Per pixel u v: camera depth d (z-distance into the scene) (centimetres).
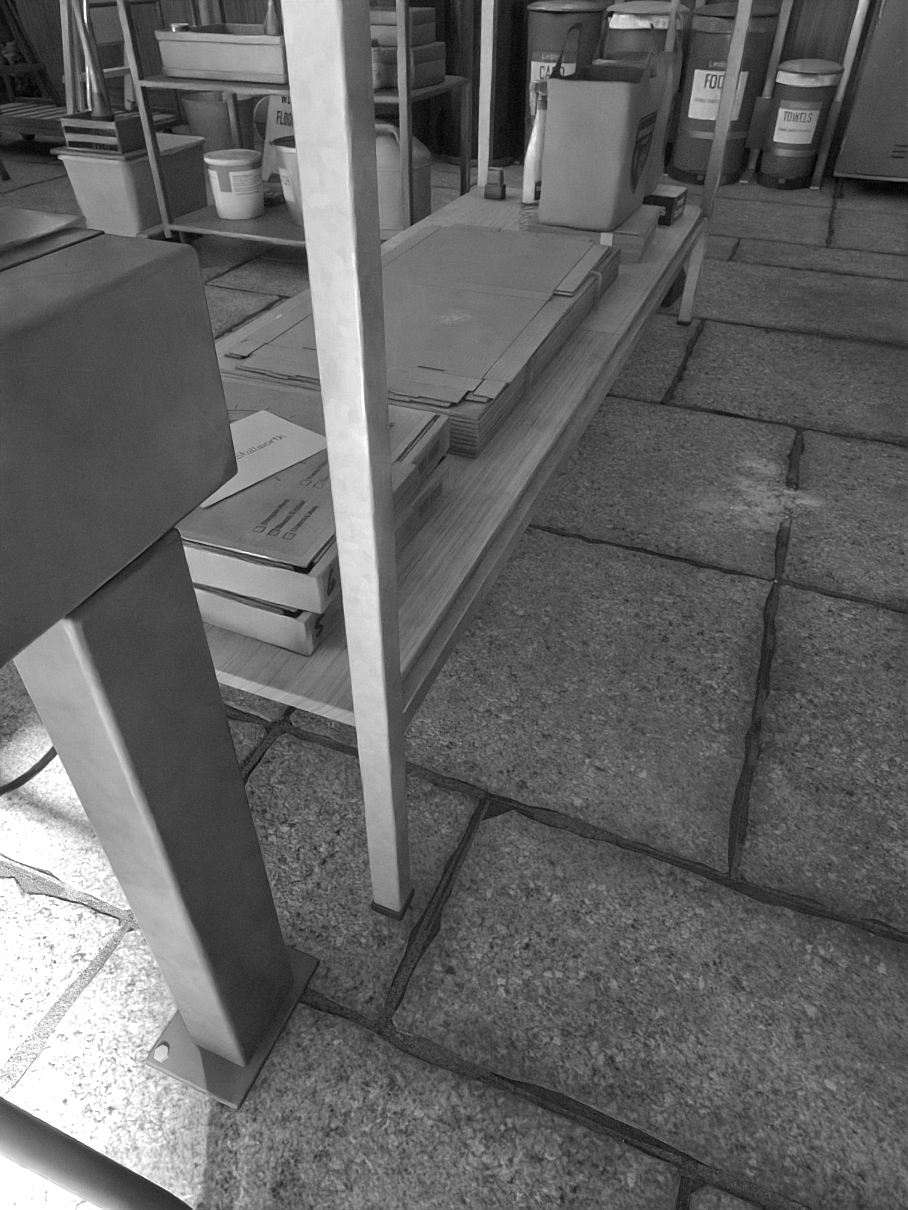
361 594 58.1
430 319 123.7
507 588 131.2
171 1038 76.0
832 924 86.2
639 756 104.1
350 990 80.5
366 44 38.5
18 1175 68.3
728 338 215.9
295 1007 79.3
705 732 107.3
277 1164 69.0
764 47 325.6
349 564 56.7
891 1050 76.3
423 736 106.5
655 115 165.0
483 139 214.1
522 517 96.2
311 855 92.5
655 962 82.9
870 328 222.1
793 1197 67.4
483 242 156.2
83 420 36.4
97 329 35.9
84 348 35.4
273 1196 67.3
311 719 108.8
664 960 83.1
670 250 175.5
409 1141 70.4
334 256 43.1
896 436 172.9
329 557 71.5
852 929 85.8
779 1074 74.7
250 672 72.9
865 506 151.0
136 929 85.5
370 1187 67.8
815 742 106.0
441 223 191.9
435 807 97.8
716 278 255.3
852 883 90.1
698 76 334.0
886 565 136.6
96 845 93.4
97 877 90.2
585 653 119.2
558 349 129.6
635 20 328.0
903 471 161.1
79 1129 71.0
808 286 249.7
